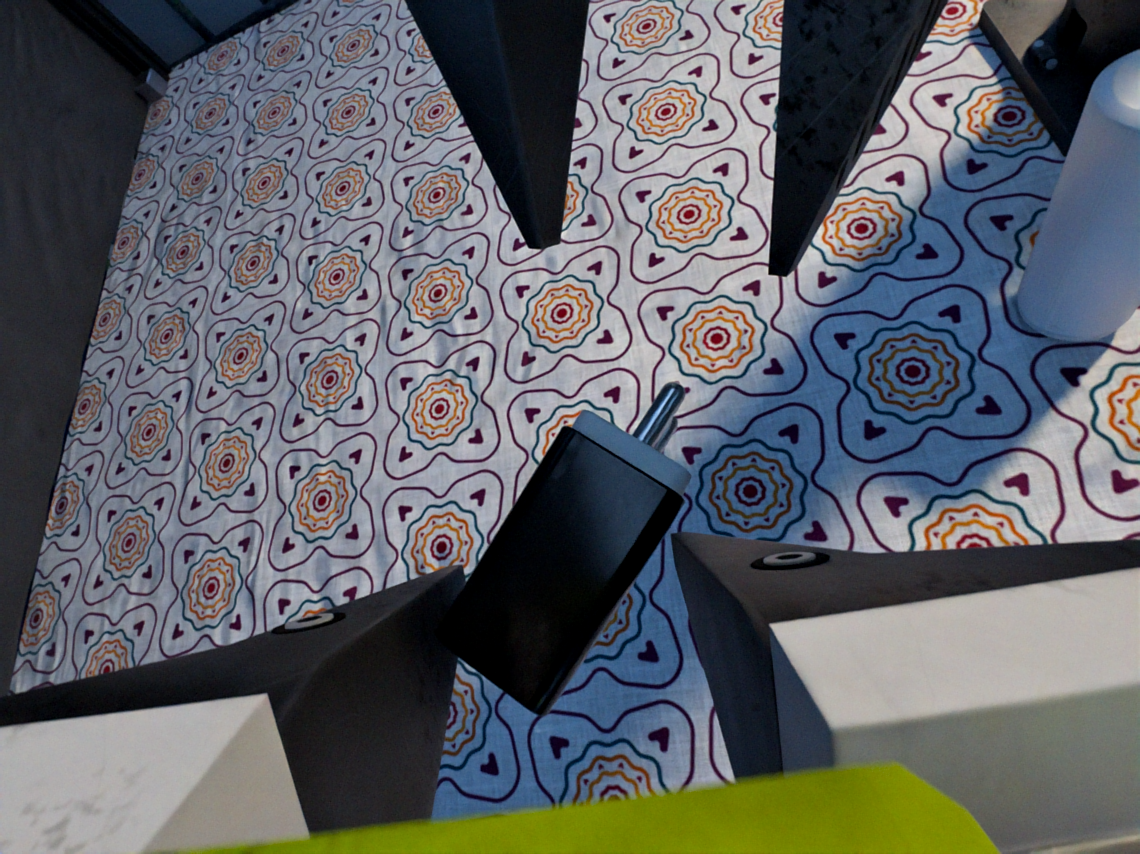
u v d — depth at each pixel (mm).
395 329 534
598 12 585
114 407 635
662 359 435
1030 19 410
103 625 535
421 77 646
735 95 494
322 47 736
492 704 393
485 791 376
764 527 373
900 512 350
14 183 654
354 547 471
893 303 392
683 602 374
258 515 516
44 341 652
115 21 781
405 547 455
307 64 734
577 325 470
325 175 645
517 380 472
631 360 444
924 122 428
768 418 395
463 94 85
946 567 52
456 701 402
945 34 446
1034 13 410
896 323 387
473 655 81
